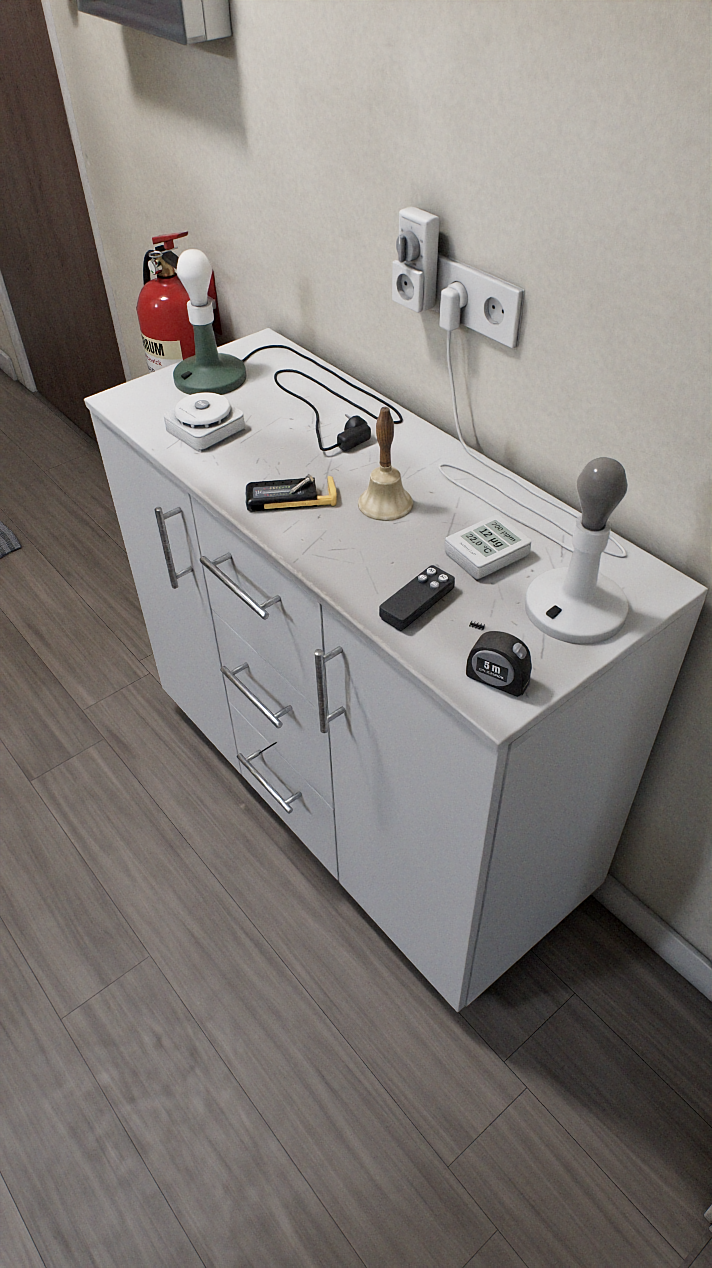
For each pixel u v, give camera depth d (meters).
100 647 2.310
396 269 1.308
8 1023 1.632
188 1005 1.649
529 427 1.320
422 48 1.147
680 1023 1.608
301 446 1.432
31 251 2.619
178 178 1.760
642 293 1.064
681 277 1.015
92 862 1.864
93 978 1.688
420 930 1.497
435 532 1.270
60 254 2.457
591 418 1.218
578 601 1.116
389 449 1.247
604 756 1.281
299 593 1.239
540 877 1.411
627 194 1.018
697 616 1.208
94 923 1.767
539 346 1.230
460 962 1.422
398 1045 1.591
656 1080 1.541
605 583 1.154
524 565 1.215
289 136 1.436
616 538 1.252
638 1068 1.555
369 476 1.369
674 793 1.457
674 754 1.411
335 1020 1.624
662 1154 1.461
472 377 1.366
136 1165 1.464
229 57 1.460
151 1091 1.544
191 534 1.462
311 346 1.672
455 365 1.383
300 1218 1.407
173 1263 1.369
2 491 2.805
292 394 1.540
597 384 1.182
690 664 1.291
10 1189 1.443
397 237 1.350
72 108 1.968
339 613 1.161
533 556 1.228
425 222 1.233
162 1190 1.438
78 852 1.882
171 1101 1.532
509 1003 1.640
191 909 1.784
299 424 1.478
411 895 1.453
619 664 1.113
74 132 2.014
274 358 1.638
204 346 1.530
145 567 1.748
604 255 1.080
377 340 1.507
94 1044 1.602
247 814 1.940
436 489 1.342
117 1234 1.397
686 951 1.619
